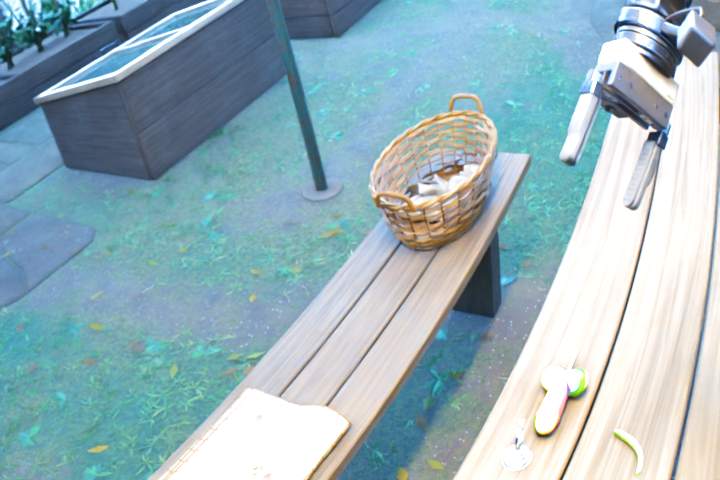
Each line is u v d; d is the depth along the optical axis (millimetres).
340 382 1228
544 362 713
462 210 1387
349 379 1225
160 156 3380
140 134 3295
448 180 1638
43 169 4054
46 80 5266
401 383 1176
